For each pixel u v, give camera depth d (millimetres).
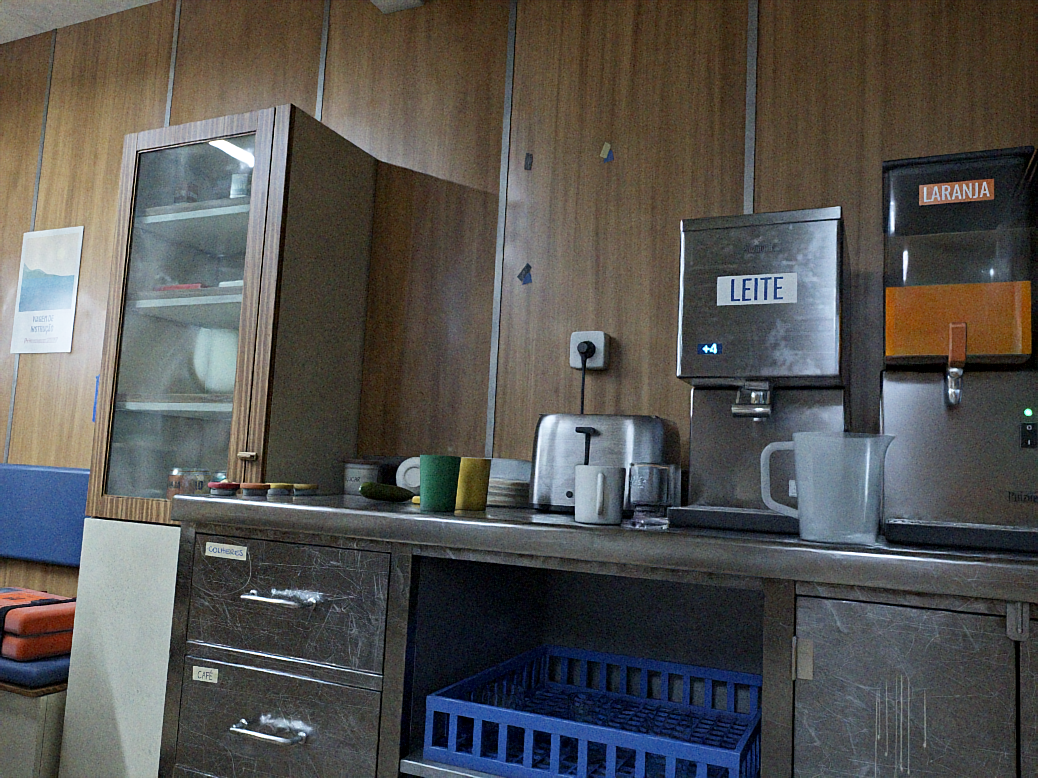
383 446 2067
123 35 2670
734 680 1577
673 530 1180
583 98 1942
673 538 1121
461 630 1474
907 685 1005
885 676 1016
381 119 2188
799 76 1734
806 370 1302
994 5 1591
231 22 2467
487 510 1504
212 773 1437
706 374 1368
